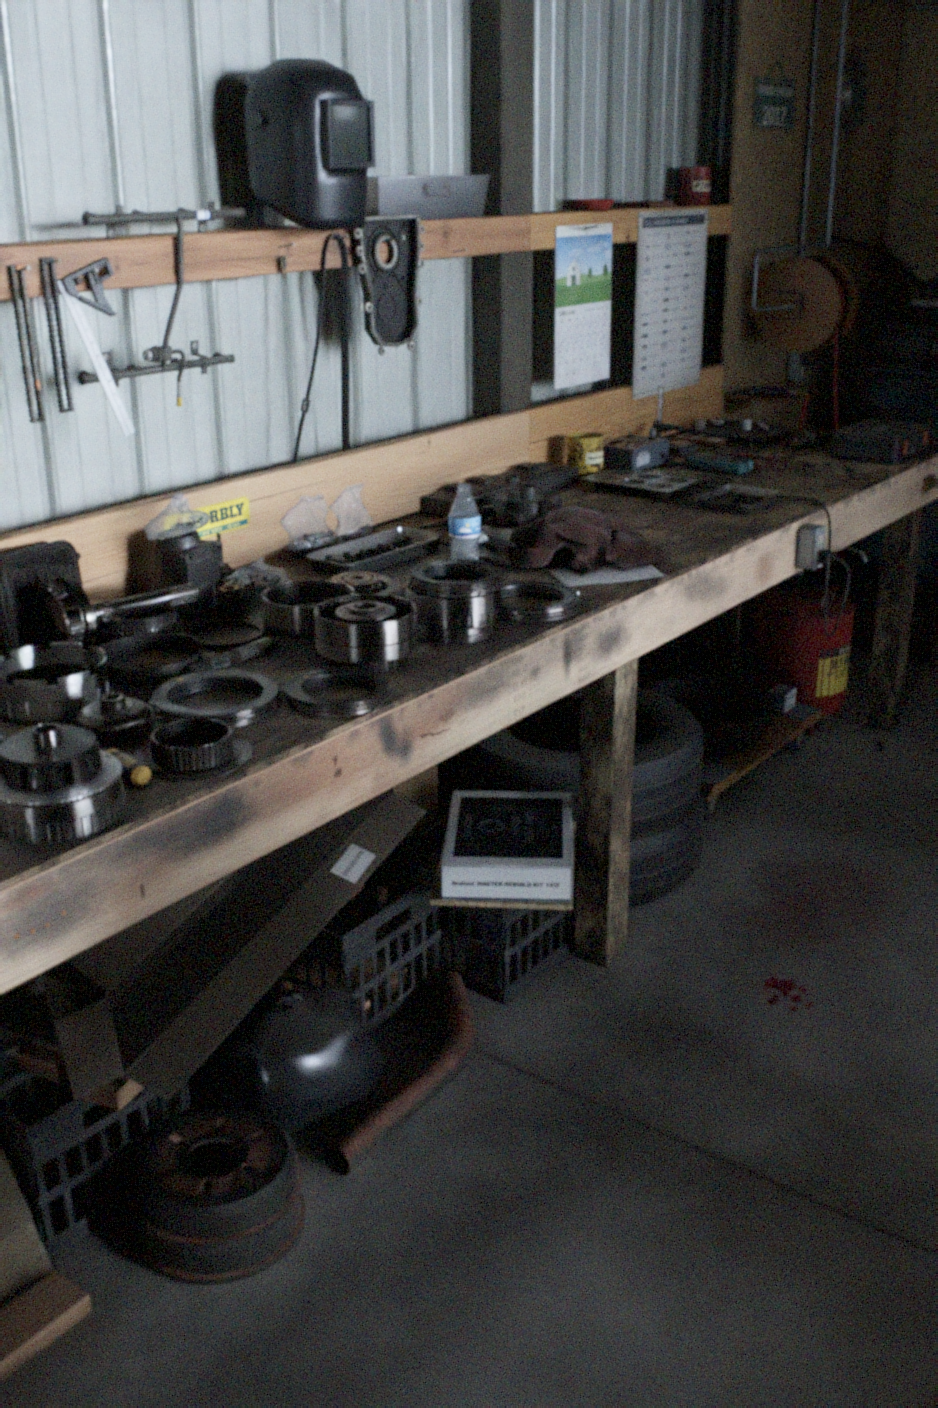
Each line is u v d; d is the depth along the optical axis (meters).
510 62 3.387
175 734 2.070
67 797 1.772
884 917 3.372
